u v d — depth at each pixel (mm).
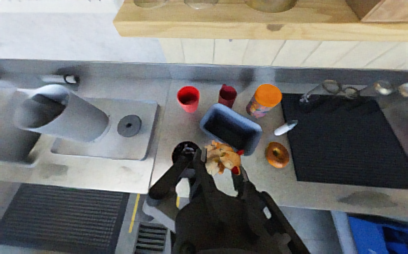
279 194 466
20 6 428
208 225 81
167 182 97
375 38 209
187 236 71
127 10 227
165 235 1138
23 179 515
